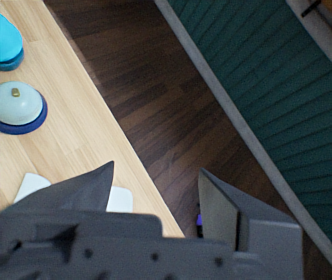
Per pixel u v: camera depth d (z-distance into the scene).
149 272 0.068
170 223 0.431
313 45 1.311
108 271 0.067
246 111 1.774
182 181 1.472
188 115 1.709
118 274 0.068
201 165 1.591
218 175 1.629
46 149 0.380
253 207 0.098
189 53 1.954
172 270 0.068
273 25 1.409
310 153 1.553
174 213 1.366
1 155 0.351
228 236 0.103
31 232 0.078
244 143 1.880
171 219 0.435
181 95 1.752
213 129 1.776
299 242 0.087
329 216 1.652
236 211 0.096
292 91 1.476
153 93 1.630
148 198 0.429
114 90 1.487
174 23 1.949
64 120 0.410
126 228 0.076
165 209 0.437
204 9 1.699
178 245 0.068
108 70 1.523
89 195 0.113
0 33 0.357
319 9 1.243
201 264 0.068
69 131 0.407
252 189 1.731
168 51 1.865
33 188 0.346
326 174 1.541
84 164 0.398
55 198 0.091
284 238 0.087
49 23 0.469
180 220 1.368
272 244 0.087
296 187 1.727
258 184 1.779
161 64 1.774
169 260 0.068
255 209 0.096
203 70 1.915
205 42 1.800
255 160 1.864
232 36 1.621
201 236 1.333
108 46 1.597
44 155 0.375
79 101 0.437
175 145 1.551
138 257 0.068
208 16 1.697
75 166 0.390
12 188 0.342
